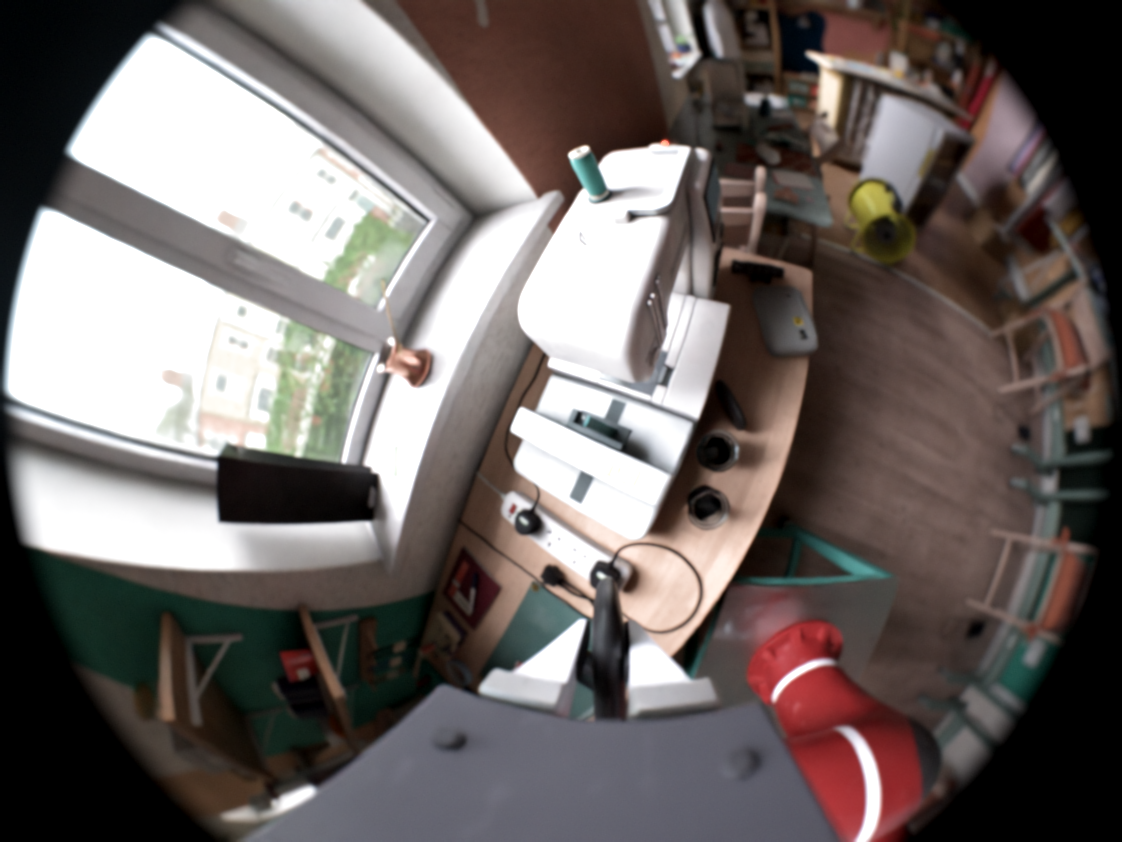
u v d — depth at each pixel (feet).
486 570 1.630
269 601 0.567
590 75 1.039
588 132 1.432
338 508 1.237
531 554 1.510
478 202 1.641
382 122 0.754
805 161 1.045
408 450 1.396
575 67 0.902
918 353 1.449
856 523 1.788
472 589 1.580
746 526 0.989
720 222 0.834
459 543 1.821
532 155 1.204
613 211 0.659
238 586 0.410
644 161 0.655
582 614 1.230
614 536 1.306
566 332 0.701
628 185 0.659
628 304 0.570
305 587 0.812
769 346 1.056
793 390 1.013
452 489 1.793
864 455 1.951
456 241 1.838
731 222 1.164
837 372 2.397
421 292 1.793
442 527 1.808
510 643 1.376
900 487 1.443
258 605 0.492
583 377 1.321
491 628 1.488
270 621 0.532
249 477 0.683
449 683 1.507
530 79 0.796
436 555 1.827
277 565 0.685
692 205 0.631
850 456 2.087
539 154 1.238
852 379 2.237
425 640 1.780
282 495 0.871
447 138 0.962
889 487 1.575
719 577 0.976
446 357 1.403
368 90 0.457
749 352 1.176
